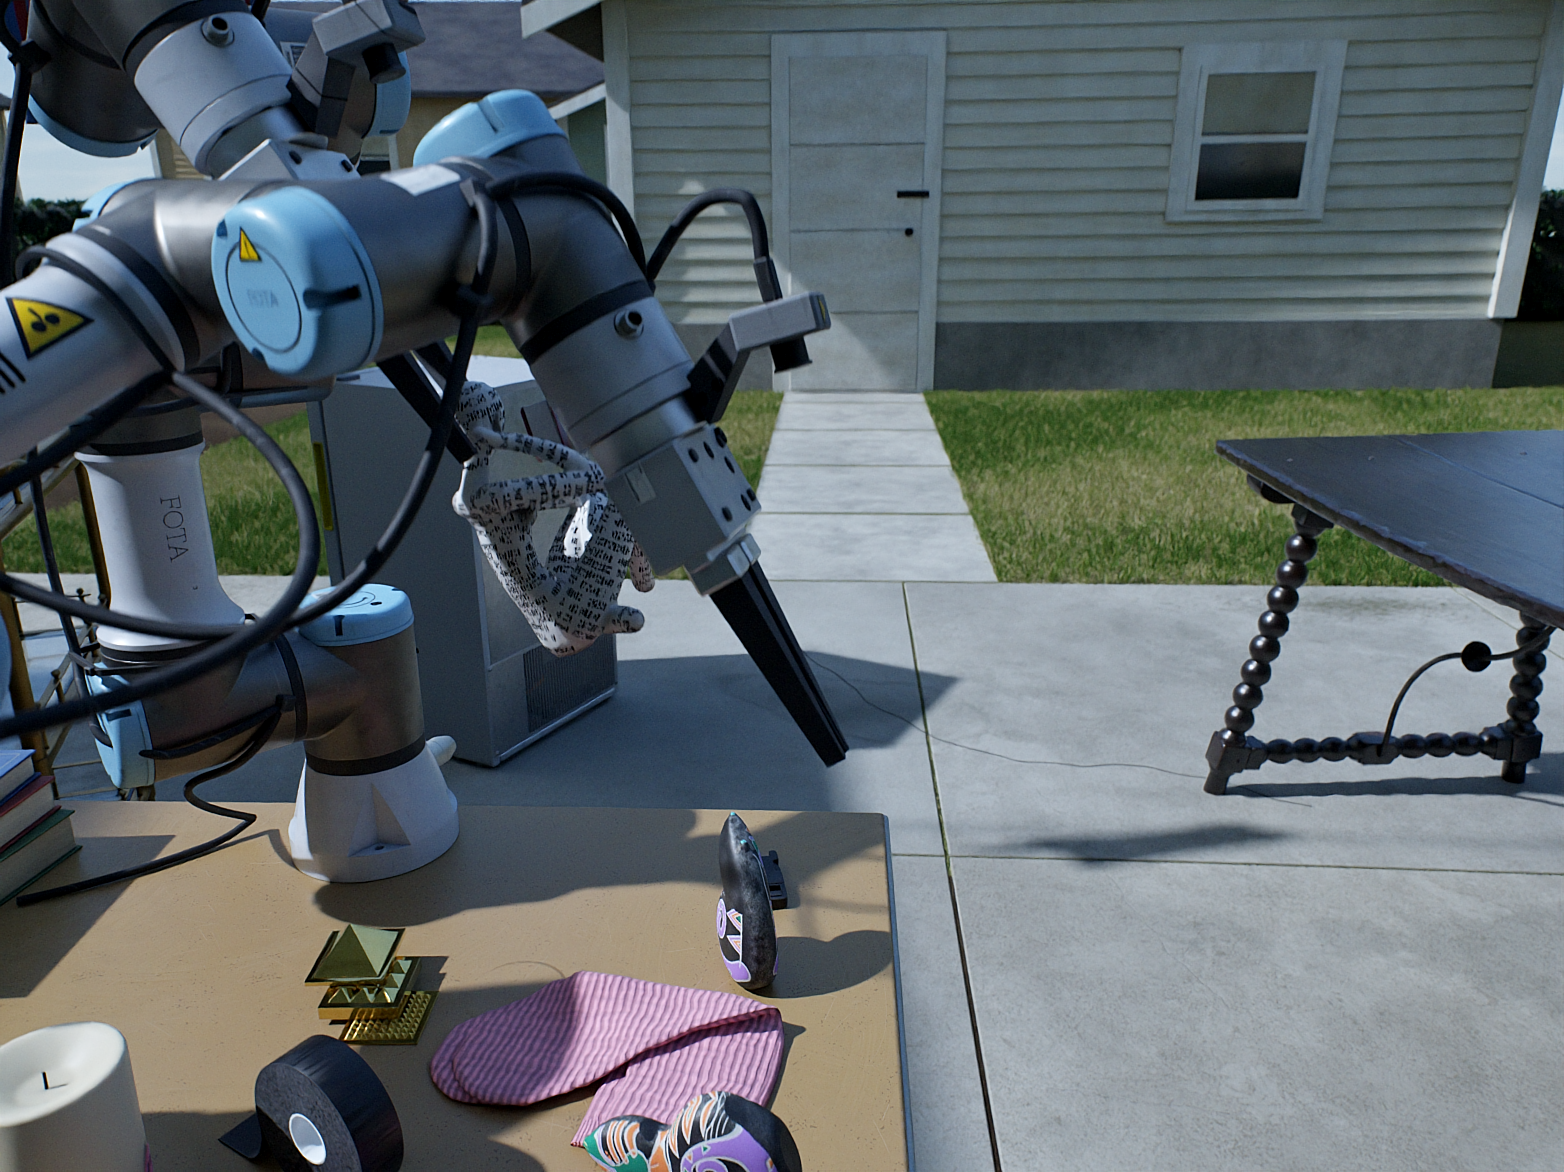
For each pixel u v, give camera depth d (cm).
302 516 40.0
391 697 90.0
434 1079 70.5
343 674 87.2
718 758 274.2
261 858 94.6
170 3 52.3
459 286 44.1
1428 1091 173.6
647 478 48.4
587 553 59.5
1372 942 207.0
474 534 251.1
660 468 48.3
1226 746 250.0
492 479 253.6
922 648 339.6
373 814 91.3
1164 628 354.0
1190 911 215.5
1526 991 195.0
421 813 92.7
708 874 91.6
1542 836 240.7
